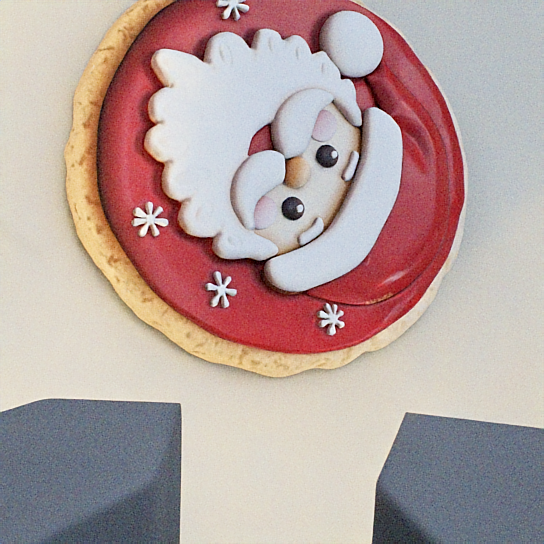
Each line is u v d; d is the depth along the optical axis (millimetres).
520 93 354
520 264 342
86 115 298
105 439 99
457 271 334
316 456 309
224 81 303
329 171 312
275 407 308
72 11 311
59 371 291
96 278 299
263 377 308
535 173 350
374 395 318
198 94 300
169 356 301
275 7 318
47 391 289
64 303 295
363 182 310
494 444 103
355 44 318
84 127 297
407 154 318
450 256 325
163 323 295
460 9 353
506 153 348
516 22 358
